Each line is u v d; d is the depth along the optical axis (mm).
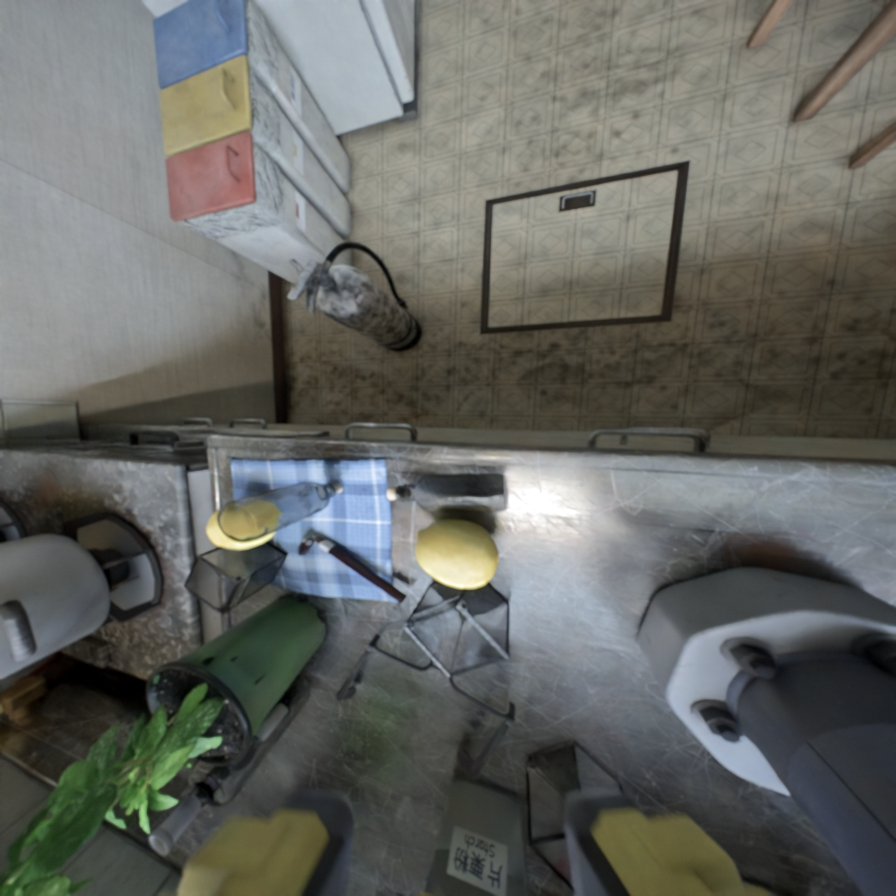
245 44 643
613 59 805
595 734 234
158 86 775
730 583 183
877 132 684
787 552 185
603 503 212
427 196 988
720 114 757
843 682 134
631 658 220
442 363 1041
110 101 690
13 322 577
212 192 708
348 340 1136
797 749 126
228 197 697
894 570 172
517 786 260
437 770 282
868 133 688
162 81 711
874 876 96
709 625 164
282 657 246
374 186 1035
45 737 358
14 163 568
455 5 898
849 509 174
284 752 335
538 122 873
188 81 690
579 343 911
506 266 943
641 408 884
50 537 323
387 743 296
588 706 233
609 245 858
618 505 210
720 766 211
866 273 716
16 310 579
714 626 162
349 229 1066
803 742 125
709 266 799
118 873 257
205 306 919
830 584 176
